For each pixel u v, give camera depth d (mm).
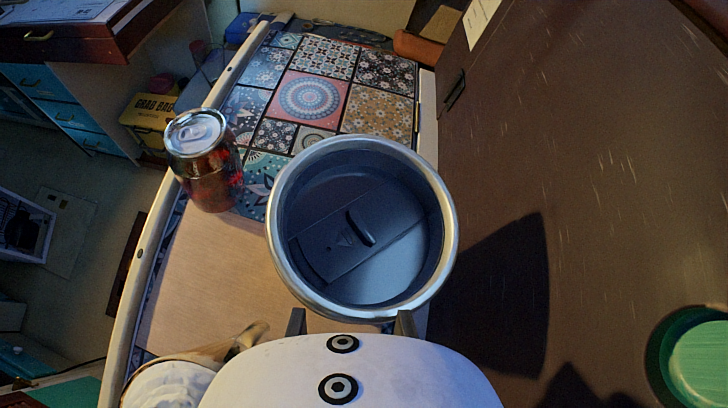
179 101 713
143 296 224
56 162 989
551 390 96
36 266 795
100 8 424
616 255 85
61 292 795
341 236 124
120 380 180
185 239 249
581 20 112
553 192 133
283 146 314
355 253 123
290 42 390
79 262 867
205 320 225
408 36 884
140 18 475
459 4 918
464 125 274
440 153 340
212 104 303
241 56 342
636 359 63
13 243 692
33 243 789
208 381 85
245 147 306
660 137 69
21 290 734
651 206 72
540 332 117
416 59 928
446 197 121
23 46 400
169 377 80
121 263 921
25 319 698
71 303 794
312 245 120
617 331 75
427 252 129
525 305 135
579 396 80
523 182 163
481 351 162
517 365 125
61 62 513
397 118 363
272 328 236
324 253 120
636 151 81
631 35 80
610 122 96
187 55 918
